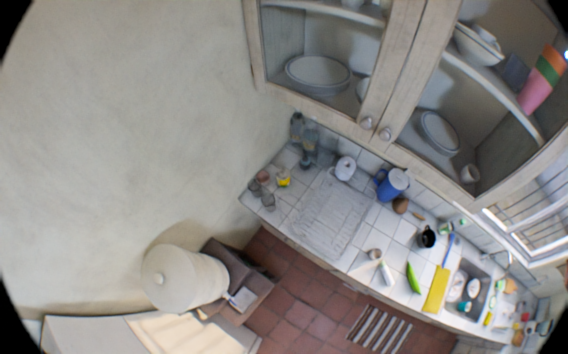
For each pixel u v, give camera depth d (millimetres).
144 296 627
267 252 1718
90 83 197
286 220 985
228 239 1243
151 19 234
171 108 427
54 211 186
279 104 905
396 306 1144
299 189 1073
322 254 890
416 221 948
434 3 157
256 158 1005
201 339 734
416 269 805
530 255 448
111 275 408
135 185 427
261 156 1043
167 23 272
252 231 1622
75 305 226
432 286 732
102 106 248
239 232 1359
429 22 191
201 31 360
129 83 283
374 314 1347
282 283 1564
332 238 833
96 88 215
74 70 148
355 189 1045
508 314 412
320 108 543
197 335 748
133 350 306
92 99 218
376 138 490
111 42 191
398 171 881
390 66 314
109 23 160
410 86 316
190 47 367
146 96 342
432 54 233
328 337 1268
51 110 132
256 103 748
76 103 185
